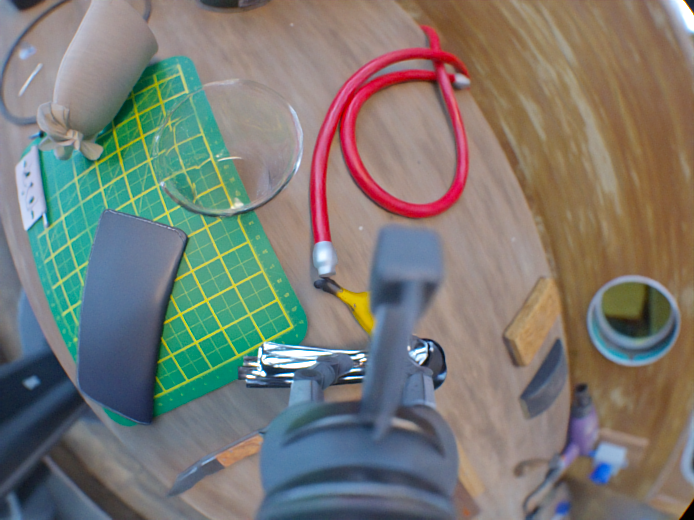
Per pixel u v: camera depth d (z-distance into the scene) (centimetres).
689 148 12.8
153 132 19.1
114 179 18.0
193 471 18.6
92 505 48.5
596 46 17.5
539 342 30.2
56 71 14.4
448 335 27.9
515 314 31.8
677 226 18.0
